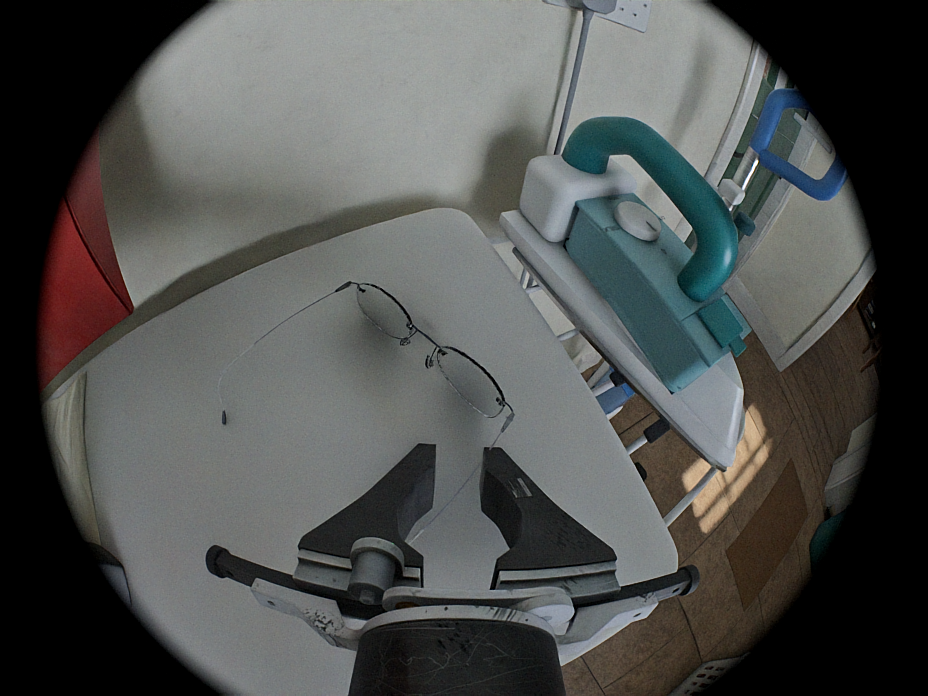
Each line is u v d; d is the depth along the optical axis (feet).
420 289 0.802
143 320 0.858
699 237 0.521
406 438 0.624
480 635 0.180
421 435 0.629
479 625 0.190
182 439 0.569
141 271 0.725
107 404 0.567
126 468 0.496
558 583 0.284
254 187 0.779
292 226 0.959
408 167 0.980
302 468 0.577
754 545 2.669
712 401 0.606
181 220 0.707
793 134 1.835
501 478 0.462
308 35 0.487
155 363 0.653
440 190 1.114
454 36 0.640
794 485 3.033
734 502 3.070
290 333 0.724
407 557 0.309
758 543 2.671
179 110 0.450
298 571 0.269
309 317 0.749
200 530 0.475
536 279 0.896
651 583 0.277
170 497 0.495
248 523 0.506
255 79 0.520
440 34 0.623
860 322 5.597
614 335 0.745
